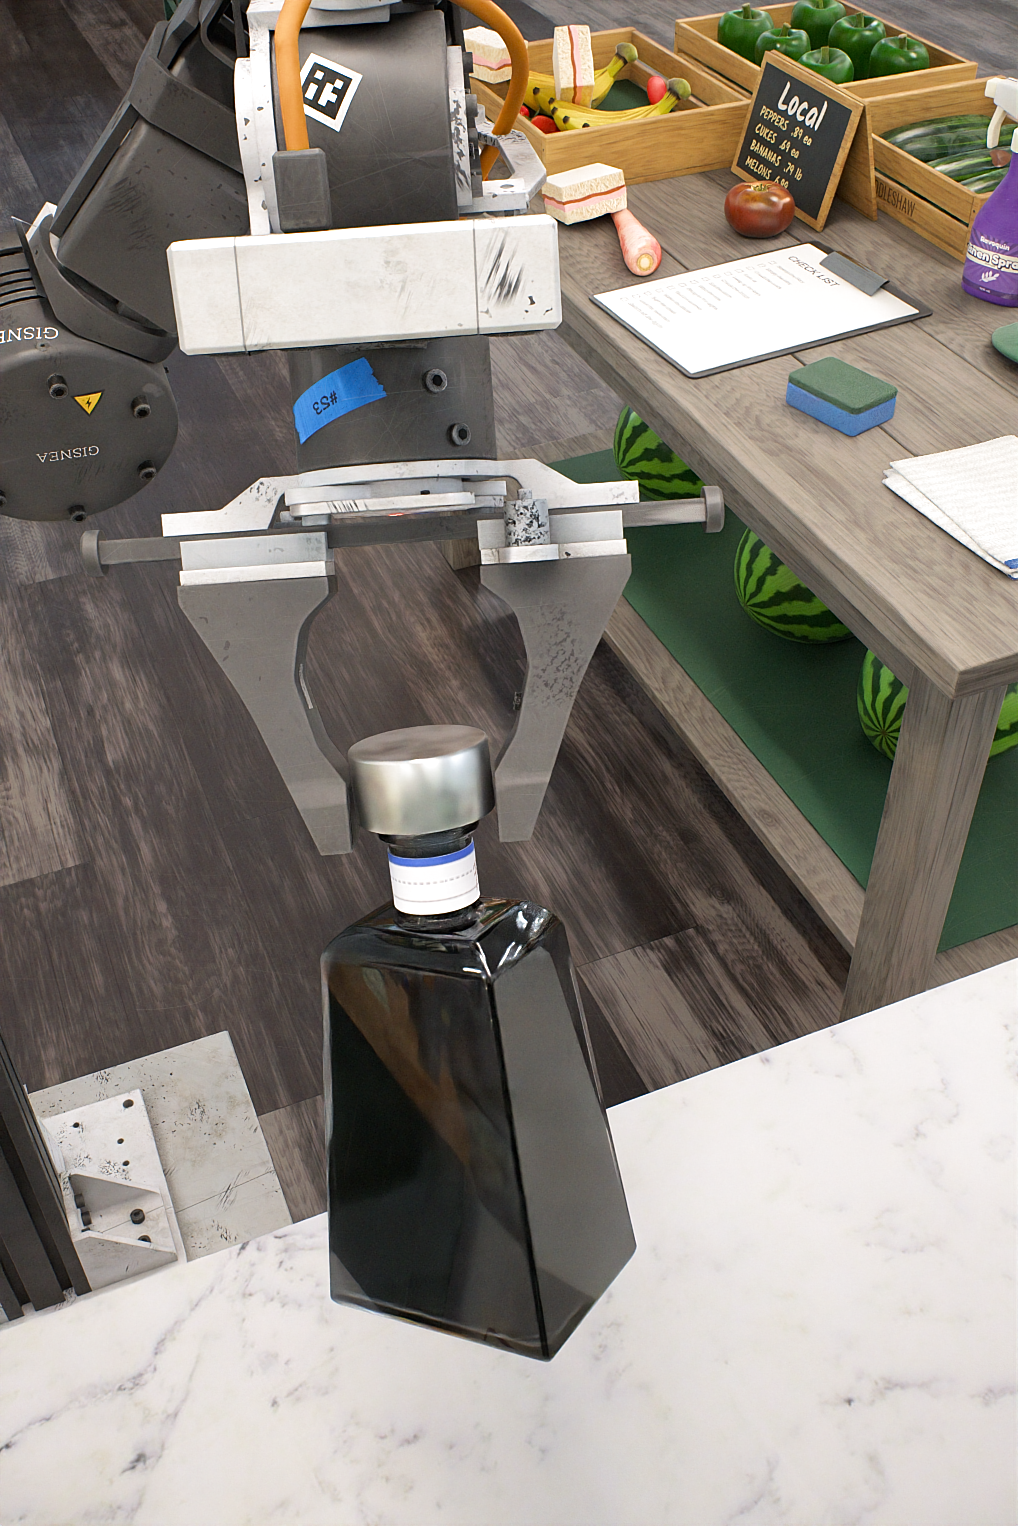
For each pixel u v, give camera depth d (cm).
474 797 41.6
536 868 207.1
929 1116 90.9
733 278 173.7
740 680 207.6
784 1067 93.8
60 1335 81.6
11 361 62.3
